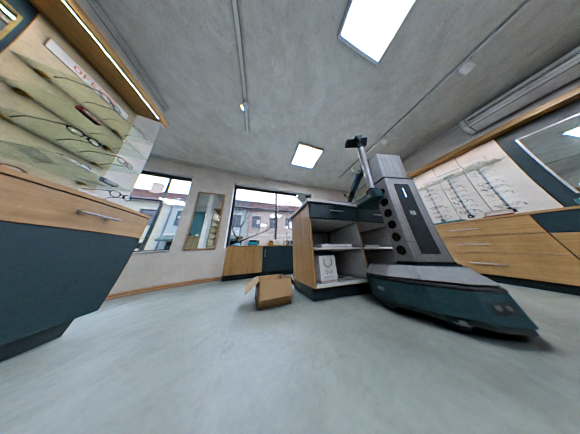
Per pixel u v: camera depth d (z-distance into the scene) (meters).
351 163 3.210
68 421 0.434
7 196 0.739
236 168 3.184
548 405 0.418
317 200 1.184
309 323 0.650
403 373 0.413
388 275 0.798
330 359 0.441
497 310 0.630
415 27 1.540
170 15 1.426
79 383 0.551
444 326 0.674
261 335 0.581
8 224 0.747
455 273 0.699
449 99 2.165
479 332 0.667
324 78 1.737
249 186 3.413
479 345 0.579
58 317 0.925
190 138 2.441
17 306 0.809
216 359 0.486
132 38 1.563
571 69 1.912
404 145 2.829
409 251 0.808
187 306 1.100
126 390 0.463
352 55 1.606
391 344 0.516
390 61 1.693
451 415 0.345
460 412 0.354
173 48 1.570
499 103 2.161
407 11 1.438
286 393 0.356
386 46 1.573
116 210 1.059
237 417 0.329
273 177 3.584
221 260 2.574
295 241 1.450
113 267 1.095
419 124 2.441
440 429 0.321
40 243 0.814
